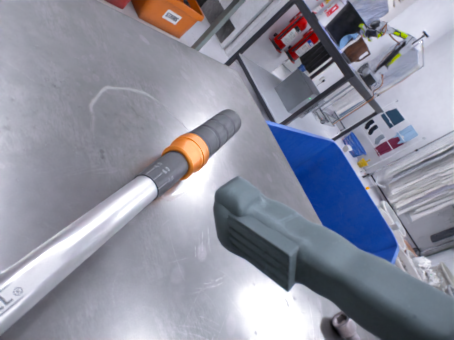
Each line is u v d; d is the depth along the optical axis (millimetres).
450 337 73
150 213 178
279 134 773
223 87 373
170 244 177
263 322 202
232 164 285
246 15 2907
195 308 166
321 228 105
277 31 3030
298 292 253
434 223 5132
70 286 125
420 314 78
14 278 98
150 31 304
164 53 301
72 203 145
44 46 185
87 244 121
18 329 106
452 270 4199
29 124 150
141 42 278
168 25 1764
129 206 144
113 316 132
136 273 151
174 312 155
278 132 756
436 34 4913
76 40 211
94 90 198
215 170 257
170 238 180
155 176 165
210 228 212
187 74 316
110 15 263
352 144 5475
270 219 109
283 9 2398
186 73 315
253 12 2862
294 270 103
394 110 5231
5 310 92
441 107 5080
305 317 242
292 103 2783
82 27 224
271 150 381
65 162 154
